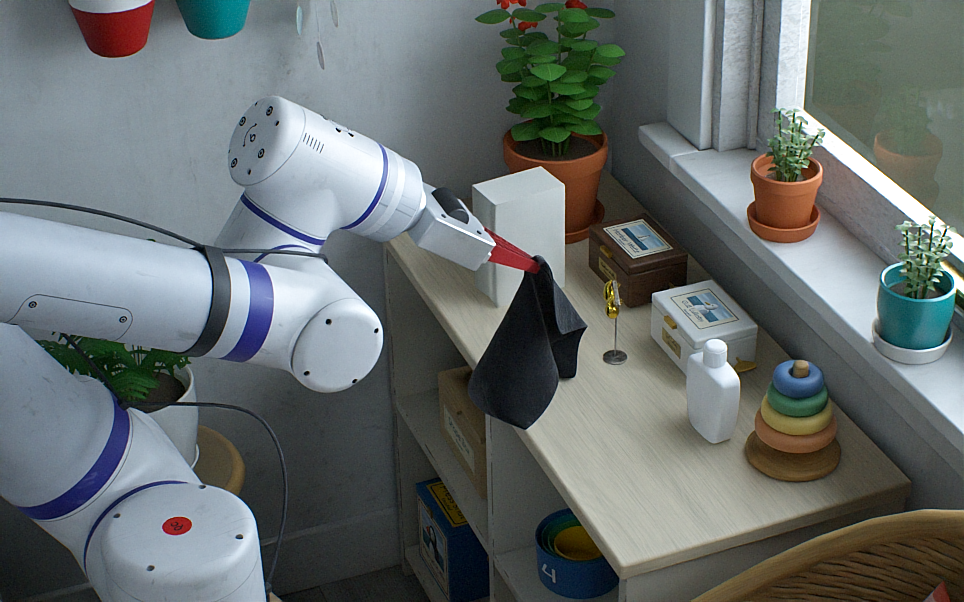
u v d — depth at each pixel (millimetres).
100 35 2160
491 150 2561
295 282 1733
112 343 2149
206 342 1673
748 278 2303
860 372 2039
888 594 1792
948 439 1807
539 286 2094
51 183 2332
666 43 2384
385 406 2713
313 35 2370
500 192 2254
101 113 2311
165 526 1774
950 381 1858
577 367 2186
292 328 1715
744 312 2162
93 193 2362
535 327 2078
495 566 2348
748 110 2291
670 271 2288
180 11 2221
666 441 2053
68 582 2653
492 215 2245
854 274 2046
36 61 2242
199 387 2572
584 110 2358
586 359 2201
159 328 1639
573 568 2233
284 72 2381
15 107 2262
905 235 1874
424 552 2753
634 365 2187
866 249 2094
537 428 2080
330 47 2388
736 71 2257
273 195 1832
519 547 2354
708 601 1828
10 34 2212
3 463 1785
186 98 2346
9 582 2613
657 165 2497
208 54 2327
